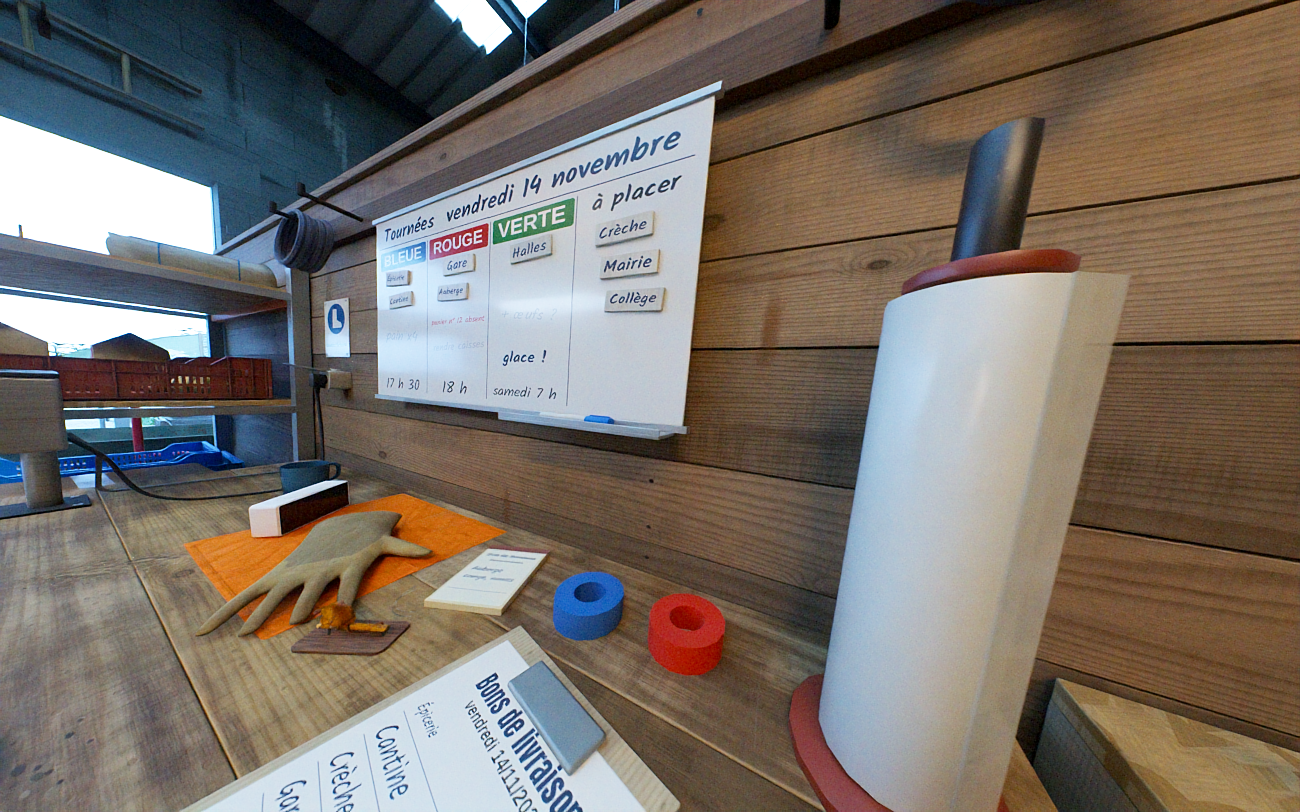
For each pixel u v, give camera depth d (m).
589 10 2.492
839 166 0.346
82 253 0.688
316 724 0.254
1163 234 0.251
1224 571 0.247
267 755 0.232
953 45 0.299
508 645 0.334
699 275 0.424
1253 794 0.206
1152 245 0.253
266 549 0.496
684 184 0.379
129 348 1.132
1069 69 0.268
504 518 0.640
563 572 0.475
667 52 0.427
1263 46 0.226
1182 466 0.254
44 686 0.273
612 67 0.466
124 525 0.549
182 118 2.073
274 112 2.452
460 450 0.691
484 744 0.242
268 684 0.284
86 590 0.389
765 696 0.296
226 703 0.266
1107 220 0.263
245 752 0.233
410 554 0.473
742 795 0.222
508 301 0.529
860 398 0.350
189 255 0.875
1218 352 0.243
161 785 0.212
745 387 0.406
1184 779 0.213
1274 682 0.240
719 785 0.227
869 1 0.307
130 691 0.272
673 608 0.365
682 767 0.237
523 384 0.525
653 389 0.415
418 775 0.221
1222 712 0.252
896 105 0.320
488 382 0.565
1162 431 0.257
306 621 0.358
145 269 0.753
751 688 0.303
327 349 0.961
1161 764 0.221
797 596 0.393
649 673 0.314
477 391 0.580
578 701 0.280
